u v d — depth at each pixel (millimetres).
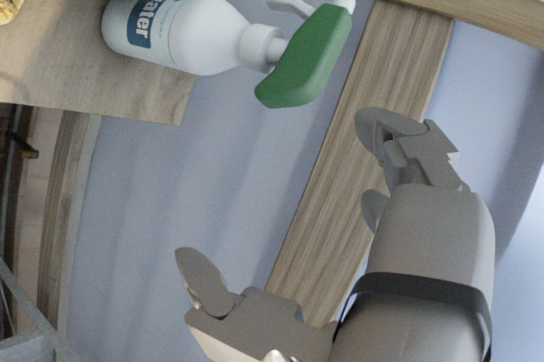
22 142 800
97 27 284
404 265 78
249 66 242
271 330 99
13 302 991
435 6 357
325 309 441
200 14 232
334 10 214
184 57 247
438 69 374
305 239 453
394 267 79
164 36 244
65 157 700
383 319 72
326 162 439
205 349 115
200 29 233
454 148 118
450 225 82
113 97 340
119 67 330
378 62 405
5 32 208
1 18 191
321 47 213
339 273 433
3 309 1039
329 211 438
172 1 244
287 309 106
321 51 213
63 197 721
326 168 439
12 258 953
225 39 236
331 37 212
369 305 76
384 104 404
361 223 420
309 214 450
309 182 450
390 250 84
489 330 61
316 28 216
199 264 136
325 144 439
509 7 317
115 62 322
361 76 416
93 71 303
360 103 418
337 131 432
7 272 752
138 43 265
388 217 94
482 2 331
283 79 219
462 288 64
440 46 370
